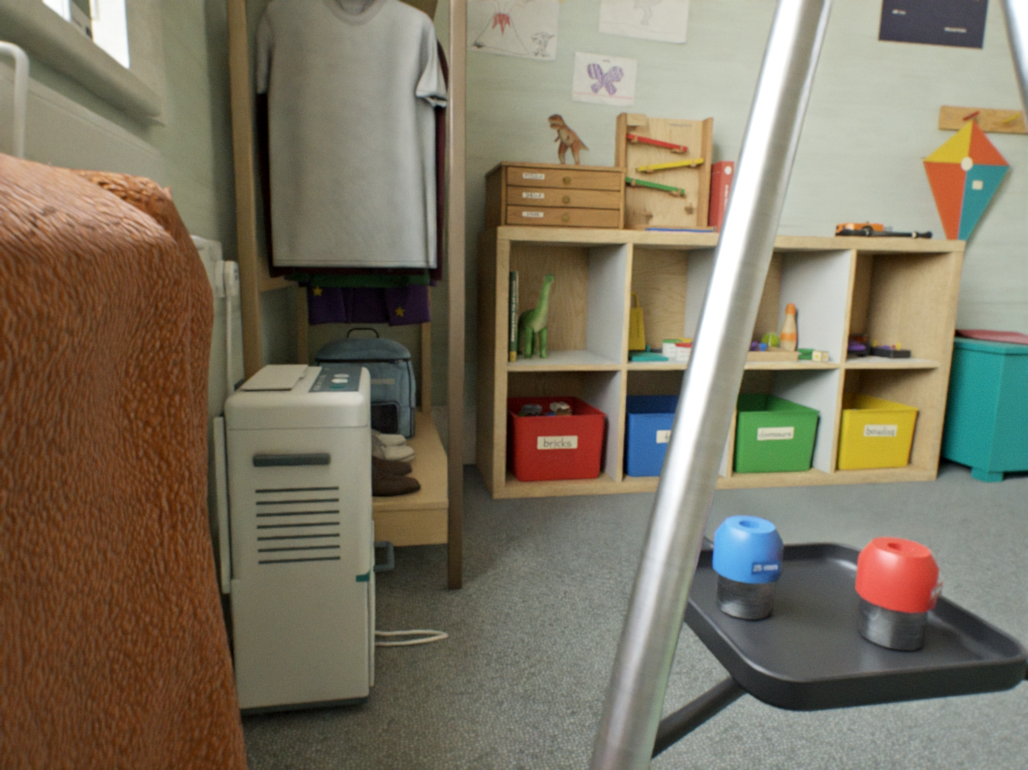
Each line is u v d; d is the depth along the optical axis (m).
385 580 1.467
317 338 2.216
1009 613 1.379
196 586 0.229
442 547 1.647
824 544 0.446
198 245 0.387
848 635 0.360
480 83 2.180
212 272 1.027
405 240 1.384
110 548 0.188
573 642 1.236
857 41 2.386
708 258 2.231
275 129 1.286
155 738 0.211
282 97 1.283
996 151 2.495
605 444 2.163
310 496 0.955
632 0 2.223
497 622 1.301
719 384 0.267
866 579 0.351
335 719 1.013
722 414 0.268
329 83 1.299
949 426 2.394
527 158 2.245
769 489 2.146
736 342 0.268
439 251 1.430
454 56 1.258
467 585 1.451
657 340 2.403
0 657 0.134
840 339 2.140
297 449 0.941
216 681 0.240
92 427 0.180
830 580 0.425
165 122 0.860
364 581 0.989
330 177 1.328
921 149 2.497
